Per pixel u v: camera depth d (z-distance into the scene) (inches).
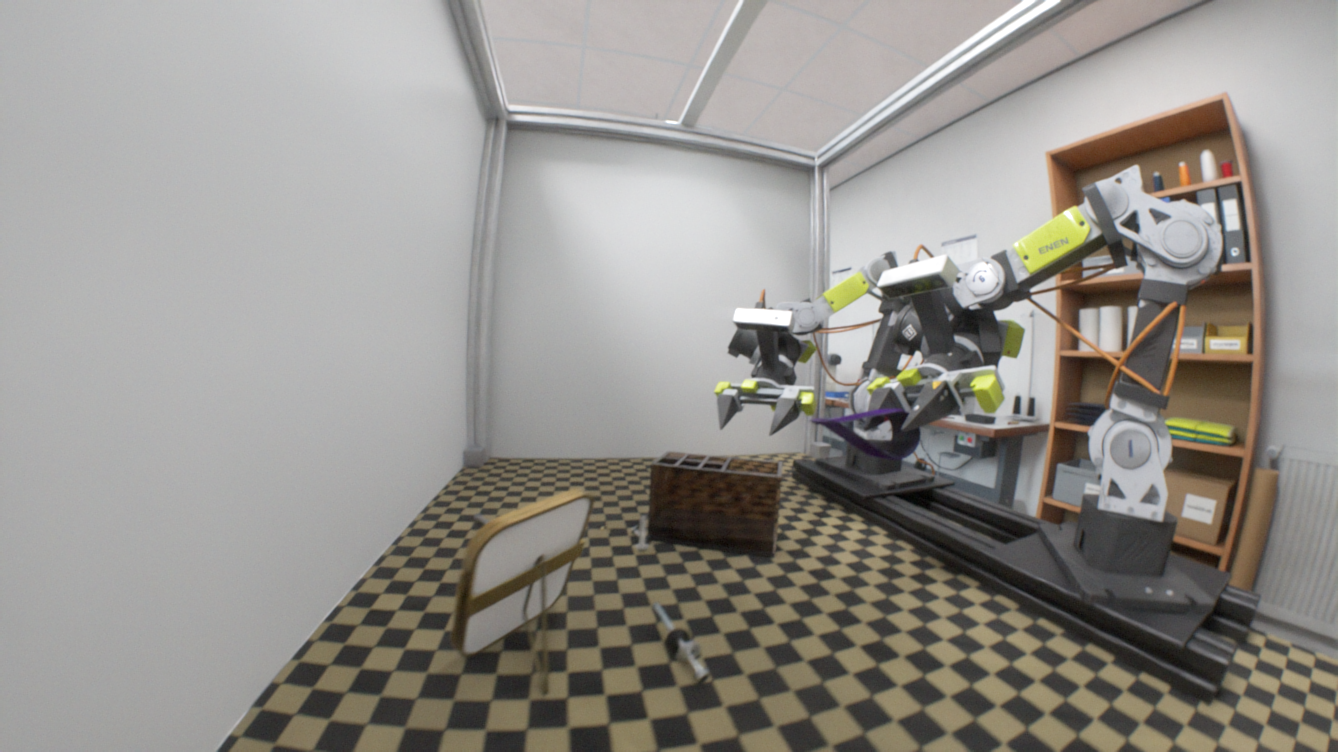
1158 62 37.45
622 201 34.62
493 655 10.53
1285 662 4.44
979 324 15.74
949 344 15.66
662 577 16.16
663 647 11.69
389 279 16.40
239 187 6.90
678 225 35.95
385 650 9.75
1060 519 61.05
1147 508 9.44
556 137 32.83
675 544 19.36
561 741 7.76
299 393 10.26
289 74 7.58
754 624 12.97
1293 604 19.72
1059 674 8.37
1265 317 29.27
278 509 8.94
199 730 4.40
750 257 37.78
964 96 73.95
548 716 8.51
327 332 11.76
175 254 5.35
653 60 76.29
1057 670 8.56
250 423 8.04
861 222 125.17
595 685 9.82
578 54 73.84
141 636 3.85
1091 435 11.59
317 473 11.11
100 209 3.43
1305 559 19.74
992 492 71.56
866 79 75.73
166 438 5.32
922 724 7.88
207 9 4.28
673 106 94.35
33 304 2.43
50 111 2.00
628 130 32.78
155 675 3.87
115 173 3.56
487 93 26.53
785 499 26.24
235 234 7.06
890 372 24.52
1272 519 25.43
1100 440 11.30
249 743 5.20
